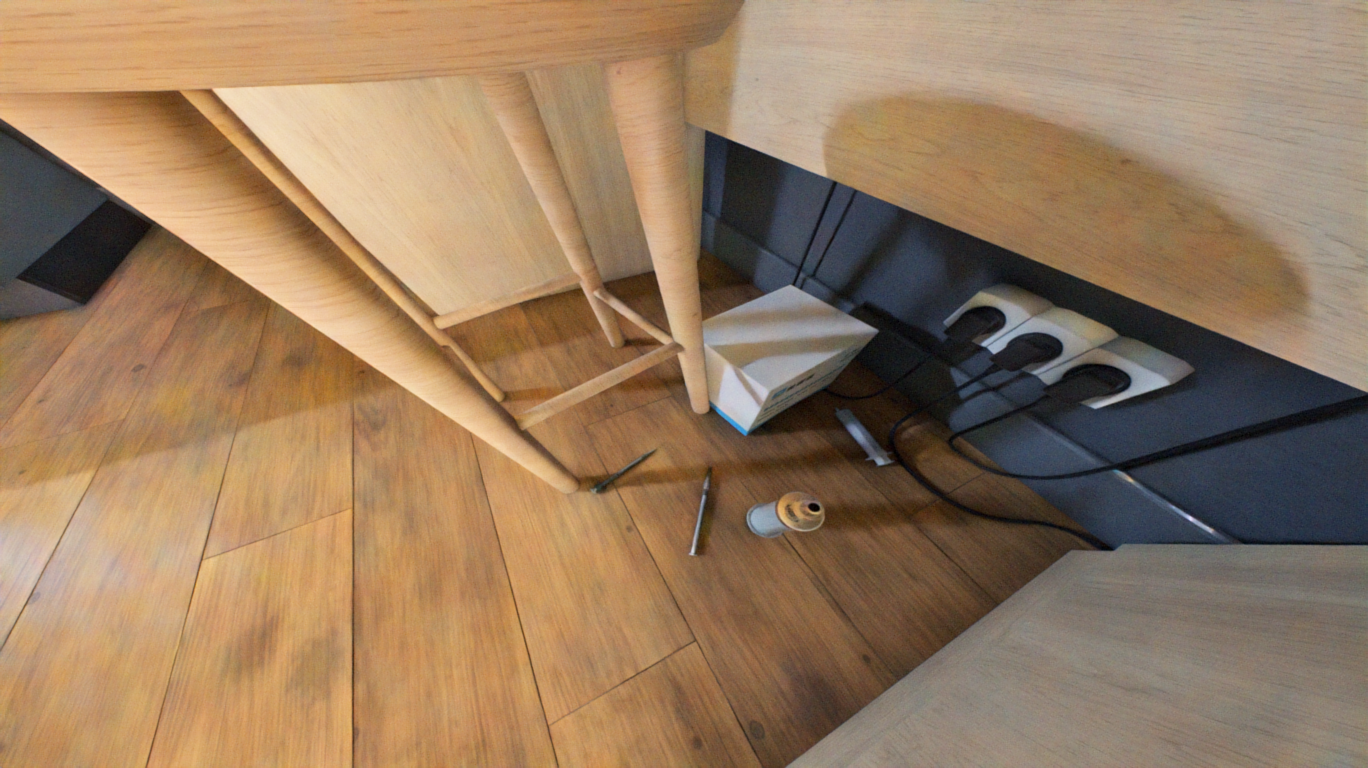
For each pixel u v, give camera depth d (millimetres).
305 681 294
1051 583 327
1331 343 163
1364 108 132
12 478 413
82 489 405
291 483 411
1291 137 147
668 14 83
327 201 407
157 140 80
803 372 334
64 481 411
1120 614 248
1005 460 422
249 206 97
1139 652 213
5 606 328
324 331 134
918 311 430
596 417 478
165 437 452
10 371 528
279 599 333
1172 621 223
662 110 143
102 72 55
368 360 152
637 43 85
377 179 408
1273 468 253
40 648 307
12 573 346
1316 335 165
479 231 509
